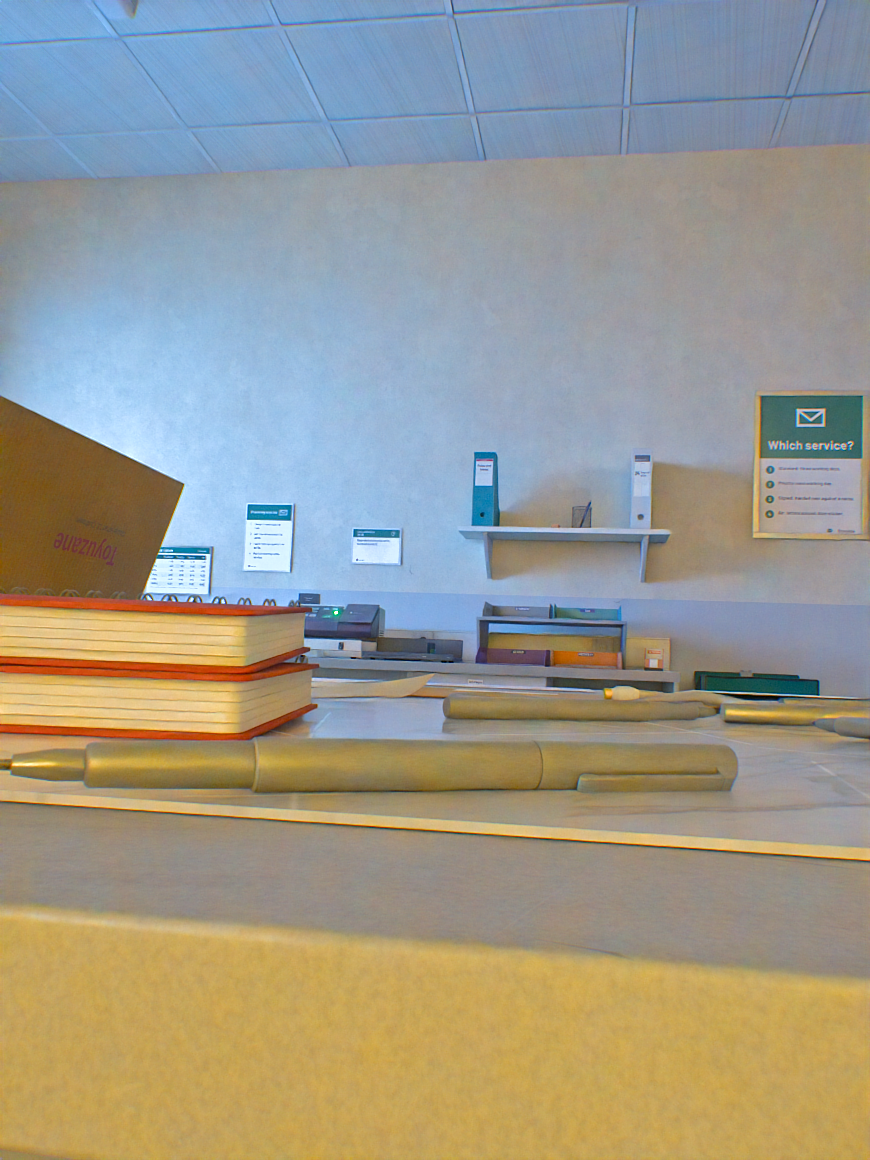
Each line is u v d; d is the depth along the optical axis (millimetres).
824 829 191
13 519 961
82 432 4617
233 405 4507
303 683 456
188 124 4204
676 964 110
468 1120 111
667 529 4145
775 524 4070
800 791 251
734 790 248
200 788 206
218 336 4548
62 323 4682
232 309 4548
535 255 4339
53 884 133
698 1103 107
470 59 3671
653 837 178
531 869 155
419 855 163
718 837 177
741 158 4229
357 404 4412
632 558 4158
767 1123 106
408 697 810
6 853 151
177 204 4639
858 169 4145
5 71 3867
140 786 201
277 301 4516
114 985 119
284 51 3667
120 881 136
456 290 4383
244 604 487
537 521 4236
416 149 4335
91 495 1085
